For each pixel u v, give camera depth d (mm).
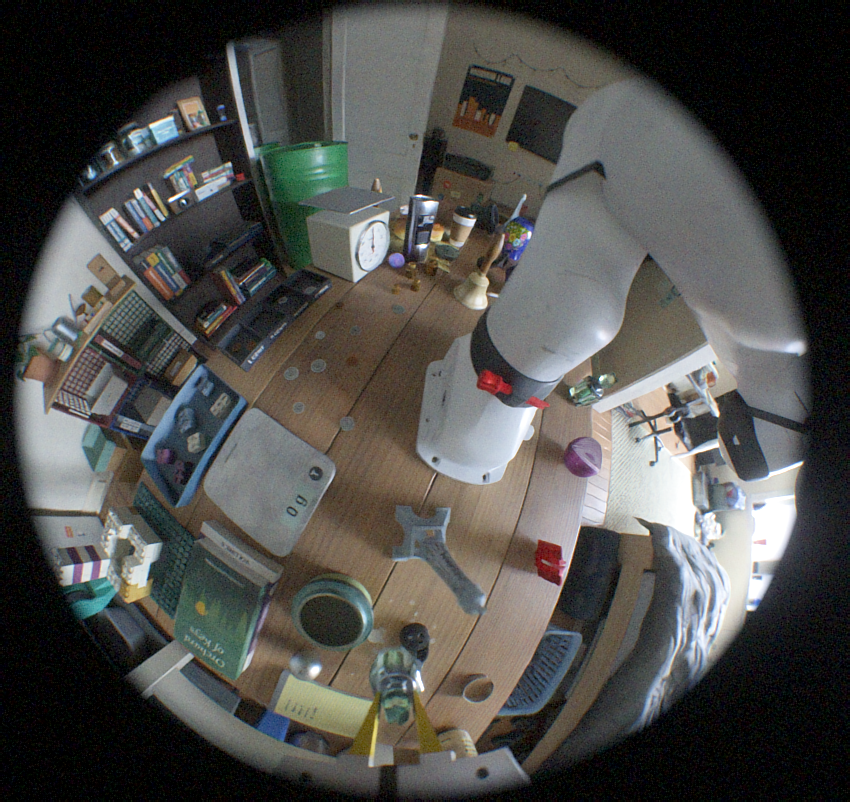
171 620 104
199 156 381
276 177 702
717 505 923
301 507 213
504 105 708
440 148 1081
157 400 720
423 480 266
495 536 248
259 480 214
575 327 118
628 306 1134
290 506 210
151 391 726
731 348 62
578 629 681
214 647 94
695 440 824
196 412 238
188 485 179
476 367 211
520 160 1088
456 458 252
